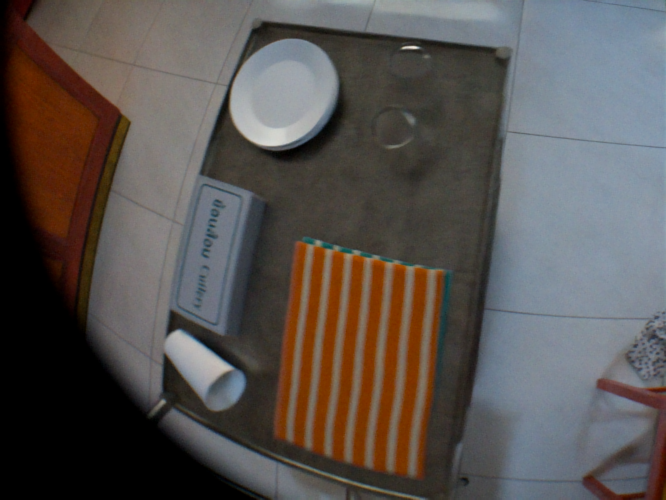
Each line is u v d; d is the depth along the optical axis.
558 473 0.945
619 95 1.636
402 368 0.491
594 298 1.268
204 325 0.450
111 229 1.224
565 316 1.239
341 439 0.422
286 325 0.506
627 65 1.701
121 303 1.073
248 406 0.431
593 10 1.828
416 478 0.400
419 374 0.488
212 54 1.671
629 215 1.410
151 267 1.183
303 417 0.433
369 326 0.521
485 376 1.131
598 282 1.295
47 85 0.955
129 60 1.636
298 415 0.433
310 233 0.588
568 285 1.291
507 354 1.172
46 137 0.941
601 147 1.533
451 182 0.640
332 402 0.454
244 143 0.652
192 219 0.530
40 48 0.912
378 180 0.637
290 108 0.661
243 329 0.498
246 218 0.544
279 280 0.546
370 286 0.550
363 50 0.748
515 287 1.286
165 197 1.337
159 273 1.178
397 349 0.505
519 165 1.494
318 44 0.752
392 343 0.510
